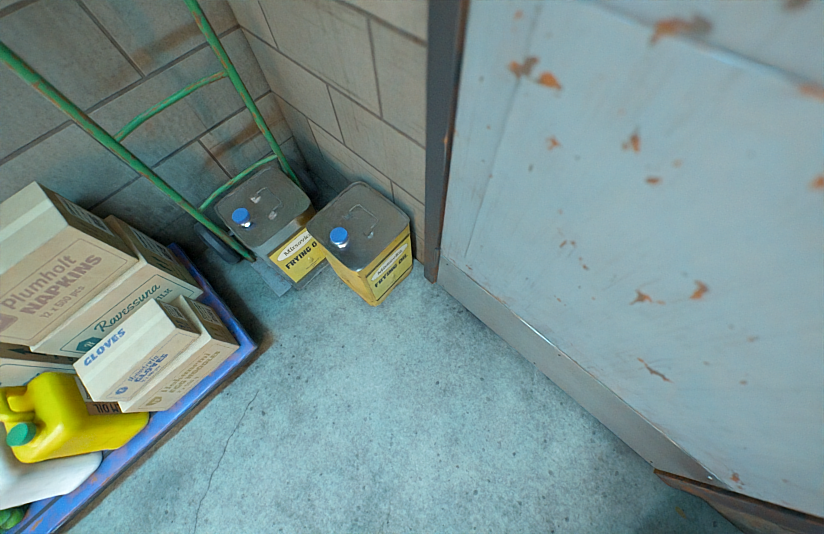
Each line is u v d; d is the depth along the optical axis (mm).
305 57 714
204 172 1051
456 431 934
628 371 599
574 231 445
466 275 866
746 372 396
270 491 899
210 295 993
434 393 983
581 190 387
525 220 507
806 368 334
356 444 937
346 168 1039
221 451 951
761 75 212
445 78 412
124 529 881
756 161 245
